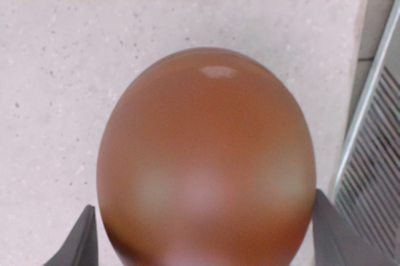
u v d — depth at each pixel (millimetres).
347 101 397
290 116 259
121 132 260
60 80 365
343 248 242
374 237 1333
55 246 403
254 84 257
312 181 263
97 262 281
